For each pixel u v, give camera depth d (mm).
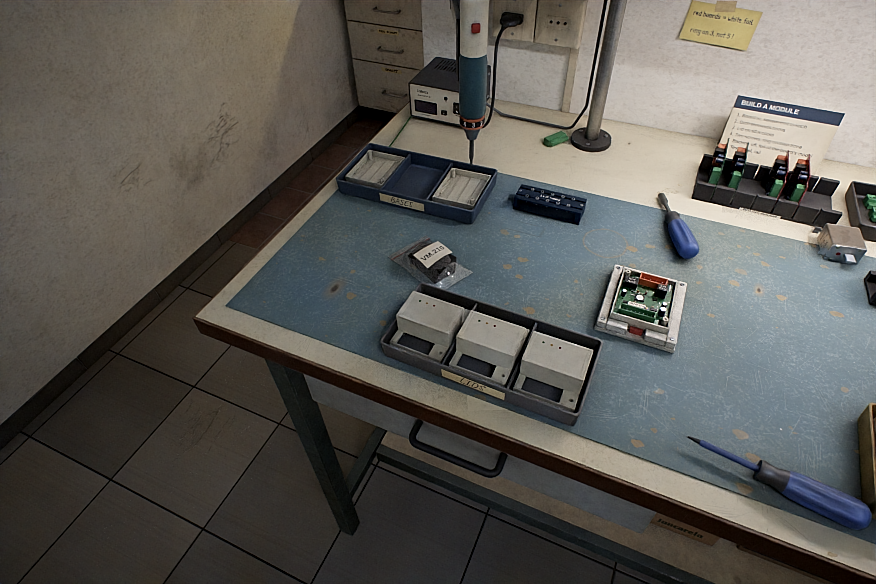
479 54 631
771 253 788
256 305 740
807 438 582
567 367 599
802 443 579
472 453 717
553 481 675
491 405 623
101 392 1717
